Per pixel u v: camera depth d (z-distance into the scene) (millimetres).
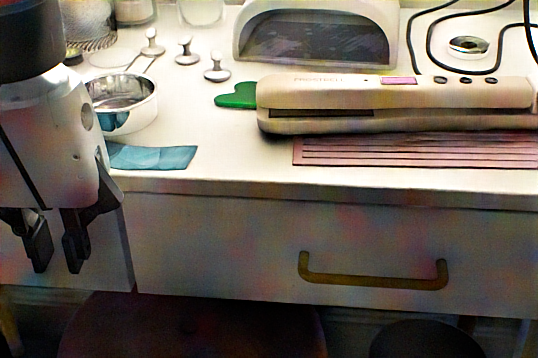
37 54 437
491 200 577
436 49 818
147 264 672
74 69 798
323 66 786
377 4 738
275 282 665
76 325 852
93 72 790
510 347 1280
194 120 688
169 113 702
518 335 1261
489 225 594
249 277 665
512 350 1284
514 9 932
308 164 611
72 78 487
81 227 539
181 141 654
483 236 602
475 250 612
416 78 636
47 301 1373
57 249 675
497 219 590
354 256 634
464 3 936
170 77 773
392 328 1141
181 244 651
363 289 656
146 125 678
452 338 1137
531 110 631
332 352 1348
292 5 752
